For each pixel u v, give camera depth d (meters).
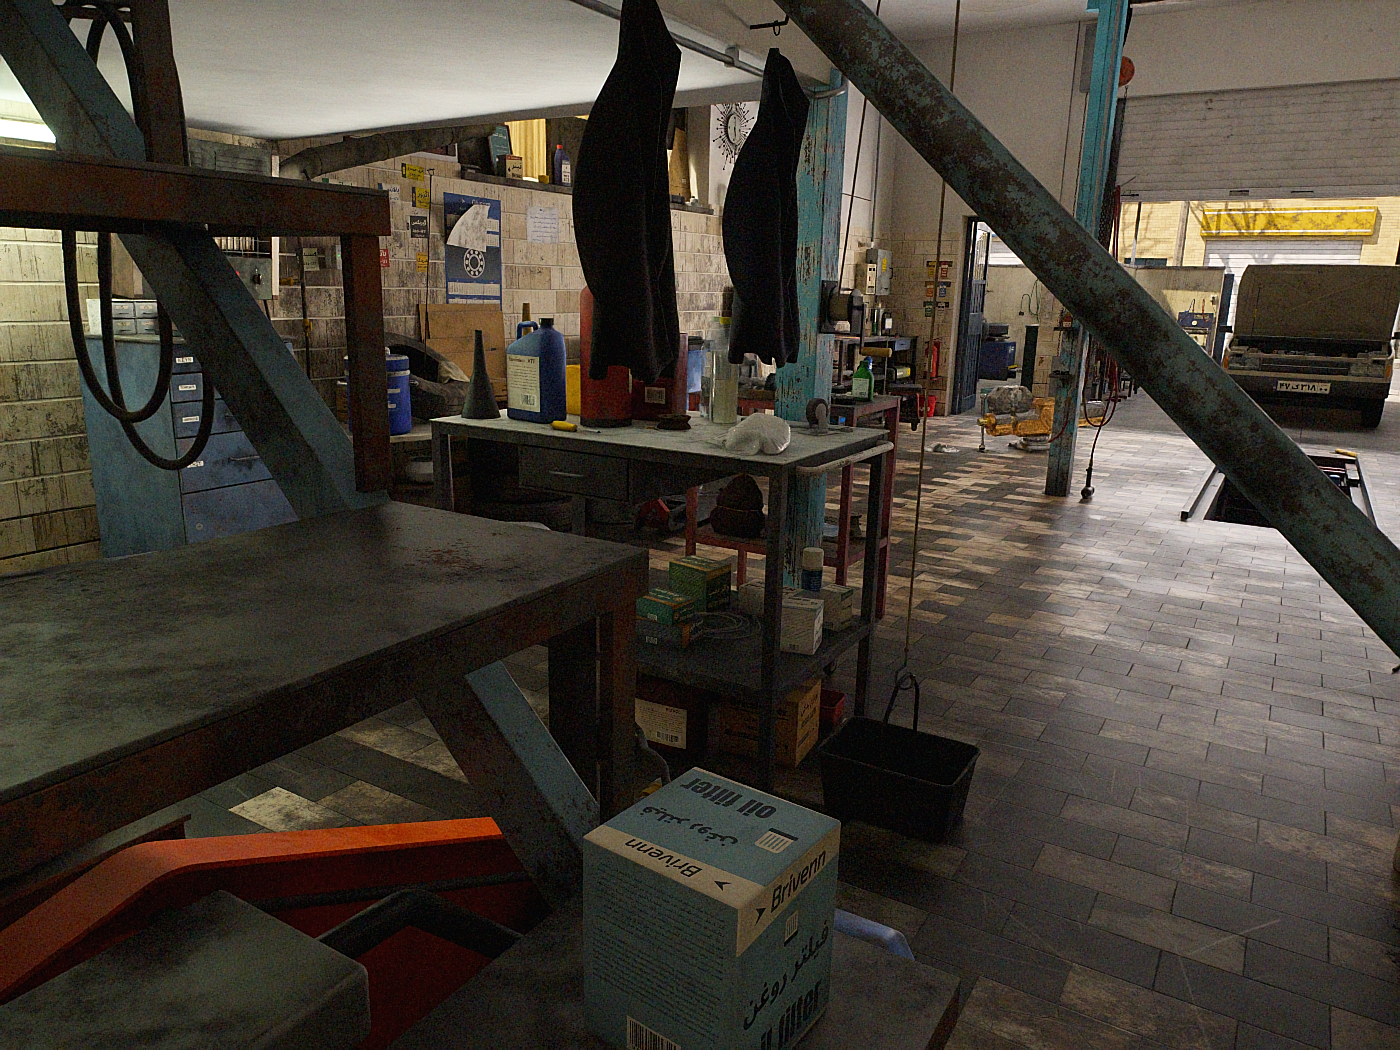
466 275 5.406
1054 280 0.484
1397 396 14.238
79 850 0.741
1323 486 0.446
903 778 2.400
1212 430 0.460
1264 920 2.156
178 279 0.791
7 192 0.504
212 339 0.783
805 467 2.394
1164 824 2.539
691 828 0.522
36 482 3.694
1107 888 2.259
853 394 3.397
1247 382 10.578
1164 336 0.464
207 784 0.394
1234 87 8.783
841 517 3.316
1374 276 10.200
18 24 0.838
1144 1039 1.803
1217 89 8.853
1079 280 0.476
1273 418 11.252
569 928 0.627
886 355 2.987
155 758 0.373
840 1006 0.564
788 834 0.519
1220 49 8.782
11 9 0.839
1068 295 0.482
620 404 2.838
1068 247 0.477
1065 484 6.601
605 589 0.612
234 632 0.478
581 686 1.124
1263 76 8.657
